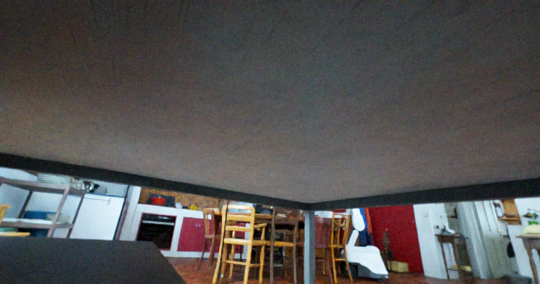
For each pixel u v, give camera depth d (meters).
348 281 3.099
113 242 0.357
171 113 0.343
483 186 0.572
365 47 0.199
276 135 0.391
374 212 5.767
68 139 0.494
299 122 0.340
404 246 4.963
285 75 0.242
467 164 0.454
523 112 0.275
